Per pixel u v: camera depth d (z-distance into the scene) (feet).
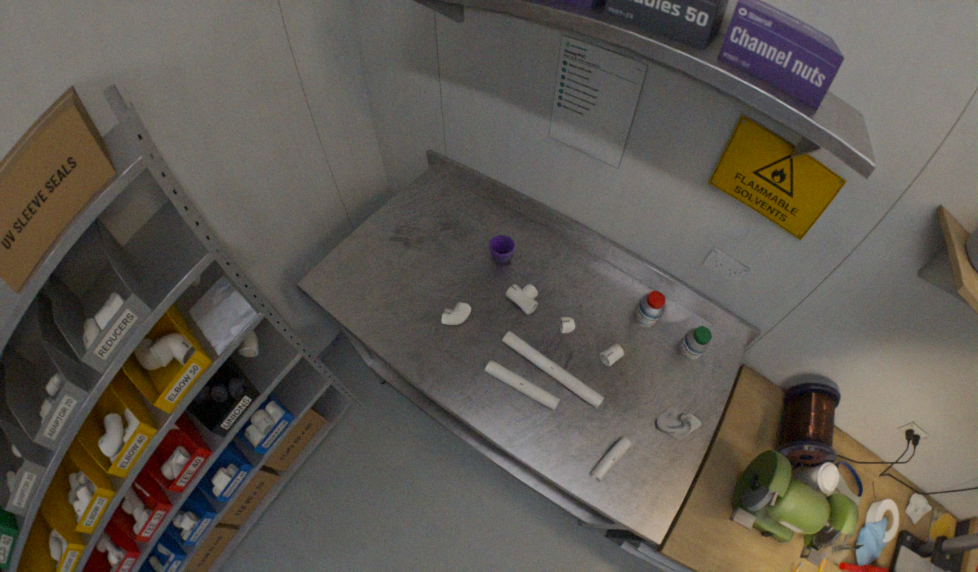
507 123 3.440
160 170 1.705
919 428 2.515
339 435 5.700
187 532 3.309
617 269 3.917
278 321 3.432
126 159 1.538
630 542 3.928
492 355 3.381
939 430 2.333
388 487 5.358
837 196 2.026
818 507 2.404
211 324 3.069
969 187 1.212
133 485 2.860
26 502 1.045
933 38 0.888
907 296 2.019
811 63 1.226
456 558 4.891
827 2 1.234
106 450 1.989
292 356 3.936
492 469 5.610
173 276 2.259
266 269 4.347
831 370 3.030
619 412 3.165
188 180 2.810
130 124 1.355
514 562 4.906
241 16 2.309
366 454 5.588
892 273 2.026
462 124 3.781
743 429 3.419
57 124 0.930
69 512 1.653
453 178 4.446
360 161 4.843
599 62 2.445
